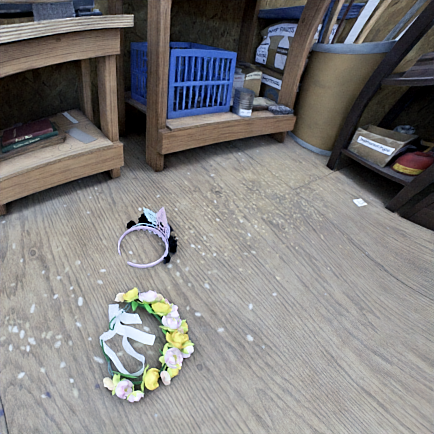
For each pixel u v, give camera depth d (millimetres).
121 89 1100
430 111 1071
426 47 1044
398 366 482
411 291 625
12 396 458
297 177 1062
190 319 611
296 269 706
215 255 749
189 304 640
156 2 602
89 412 452
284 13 1084
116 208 892
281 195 959
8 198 804
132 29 1037
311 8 855
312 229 826
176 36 1150
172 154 1152
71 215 868
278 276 691
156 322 607
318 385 462
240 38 1207
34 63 567
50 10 494
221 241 787
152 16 647
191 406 463
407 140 921
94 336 580
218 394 478
